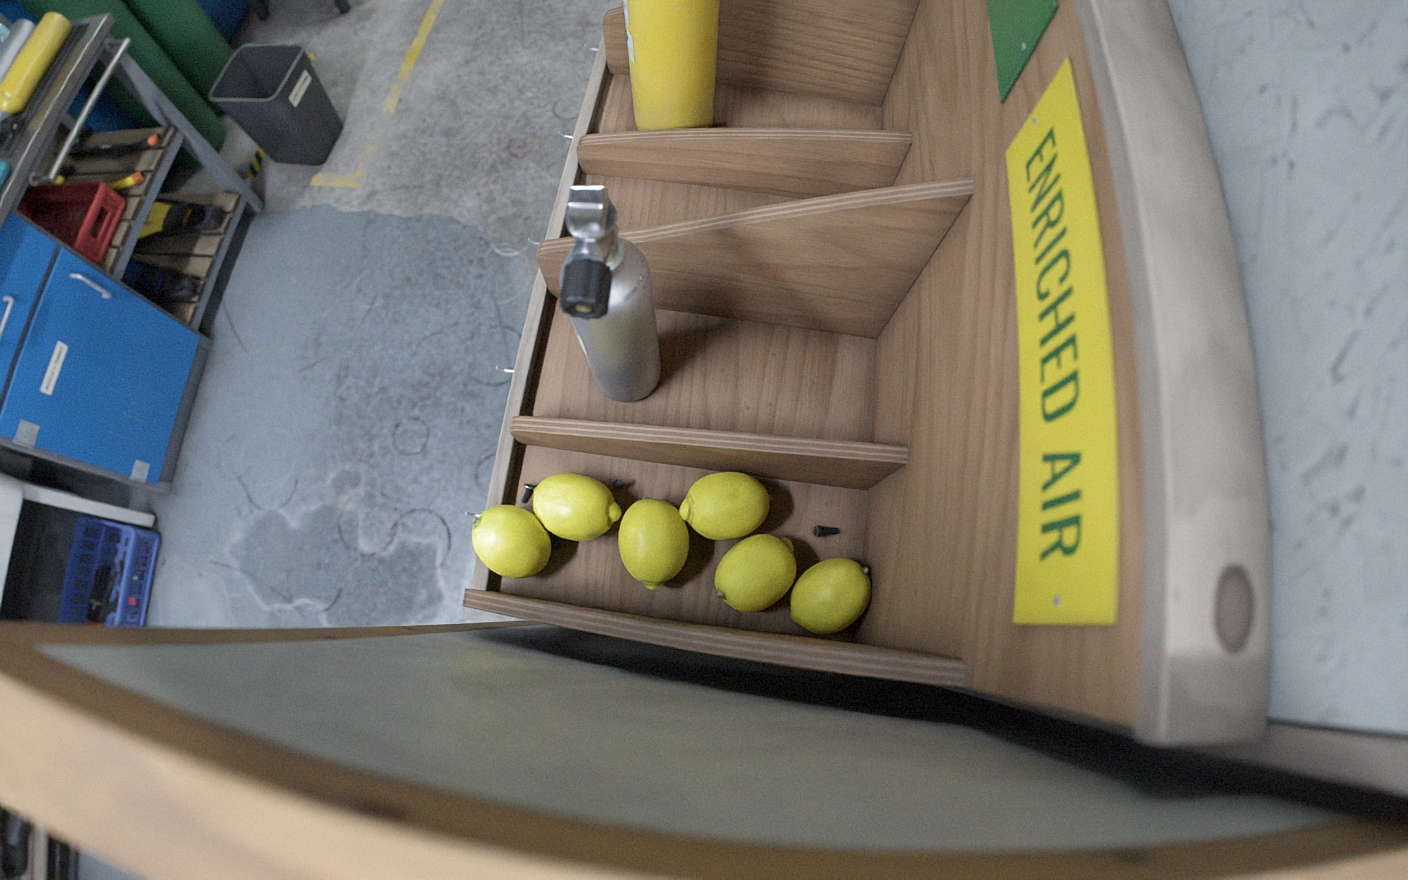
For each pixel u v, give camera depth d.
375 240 1.958
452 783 0.170
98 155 1.492
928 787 0.237
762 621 0.732
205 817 0.127
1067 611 0.299
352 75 2.153
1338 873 0.121
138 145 1.468
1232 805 0.195
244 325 1.883
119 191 1.454
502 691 0.344
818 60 0.851
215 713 0.174
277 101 1.699
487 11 2.229
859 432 0.789
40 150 1.094
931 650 0.484
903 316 0.703
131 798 0.126
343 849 0.127
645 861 0.138
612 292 0.546
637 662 0.651
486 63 2.154
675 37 0.684
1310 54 0.206
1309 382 0.216
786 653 0.479
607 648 0.773
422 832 0.131
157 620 1.638
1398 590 0.160
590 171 0.873
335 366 1.847
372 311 1.893
